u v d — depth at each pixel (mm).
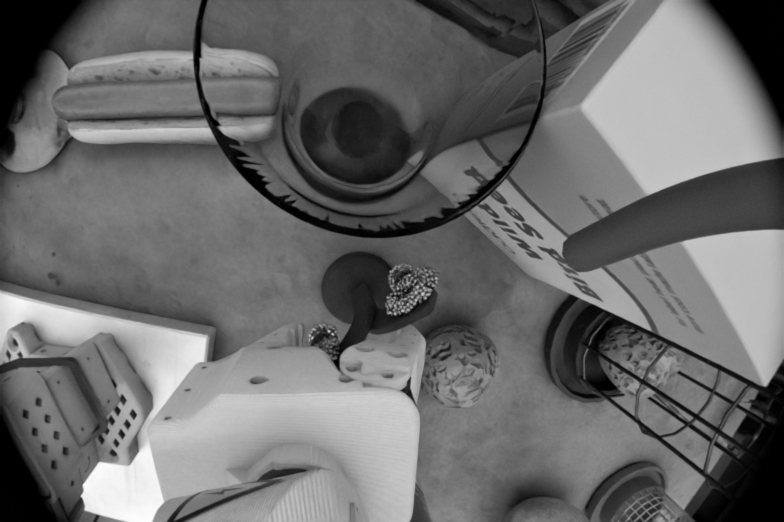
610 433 317
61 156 194
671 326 130
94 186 202
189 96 170
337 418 81
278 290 236
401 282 175
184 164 210
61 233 204
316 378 87
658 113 72
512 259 254
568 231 132
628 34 72
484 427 289
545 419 299
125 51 188
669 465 348
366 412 82
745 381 151
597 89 69
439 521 306
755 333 93
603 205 96
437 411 278
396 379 92
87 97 160
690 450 349
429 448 285
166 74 178
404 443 85
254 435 80
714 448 359
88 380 163
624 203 87
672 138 74
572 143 82
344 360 99
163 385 217
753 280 88
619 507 313
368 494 88
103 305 214
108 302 219
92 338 193
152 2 184
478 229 250
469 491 303
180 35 192
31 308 192
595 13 104
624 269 121
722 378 332
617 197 87
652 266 103
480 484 303
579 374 264
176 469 79
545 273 216
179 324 220
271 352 99
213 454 79
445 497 300
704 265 83
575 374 268
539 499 290
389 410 82
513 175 125
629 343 236
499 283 262
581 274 164
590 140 76
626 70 68
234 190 218
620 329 247
